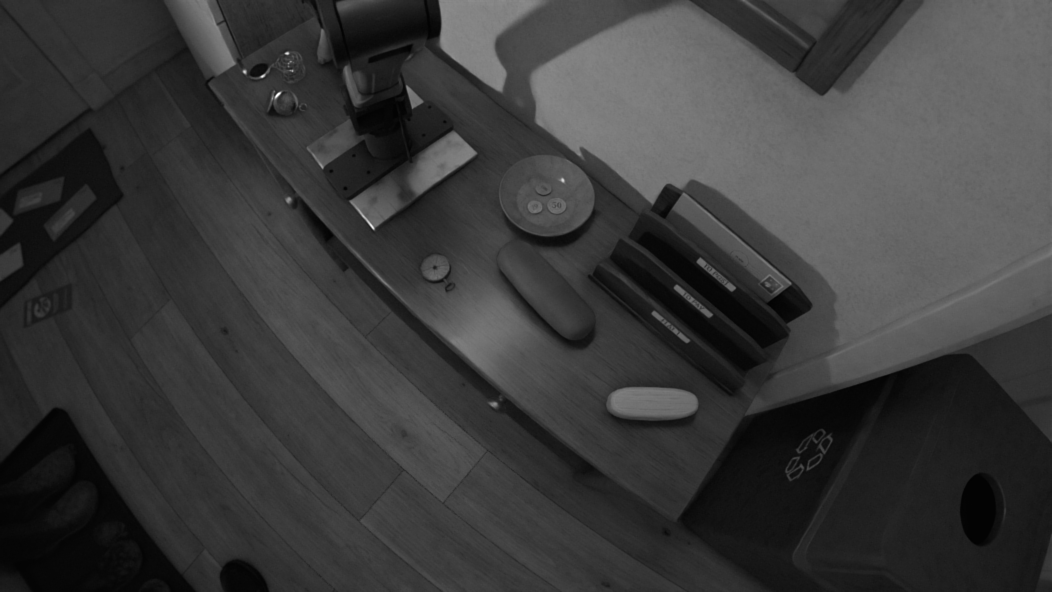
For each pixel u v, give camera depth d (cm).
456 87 72.3
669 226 60.1
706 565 124.1
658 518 126.9
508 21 61.2
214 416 96.4
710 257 60.0
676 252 62.6
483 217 64.3
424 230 60.6
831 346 71.2
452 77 72.9
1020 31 29.1
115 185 105.8
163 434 87.8
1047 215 37.2
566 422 56.0
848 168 48.1
